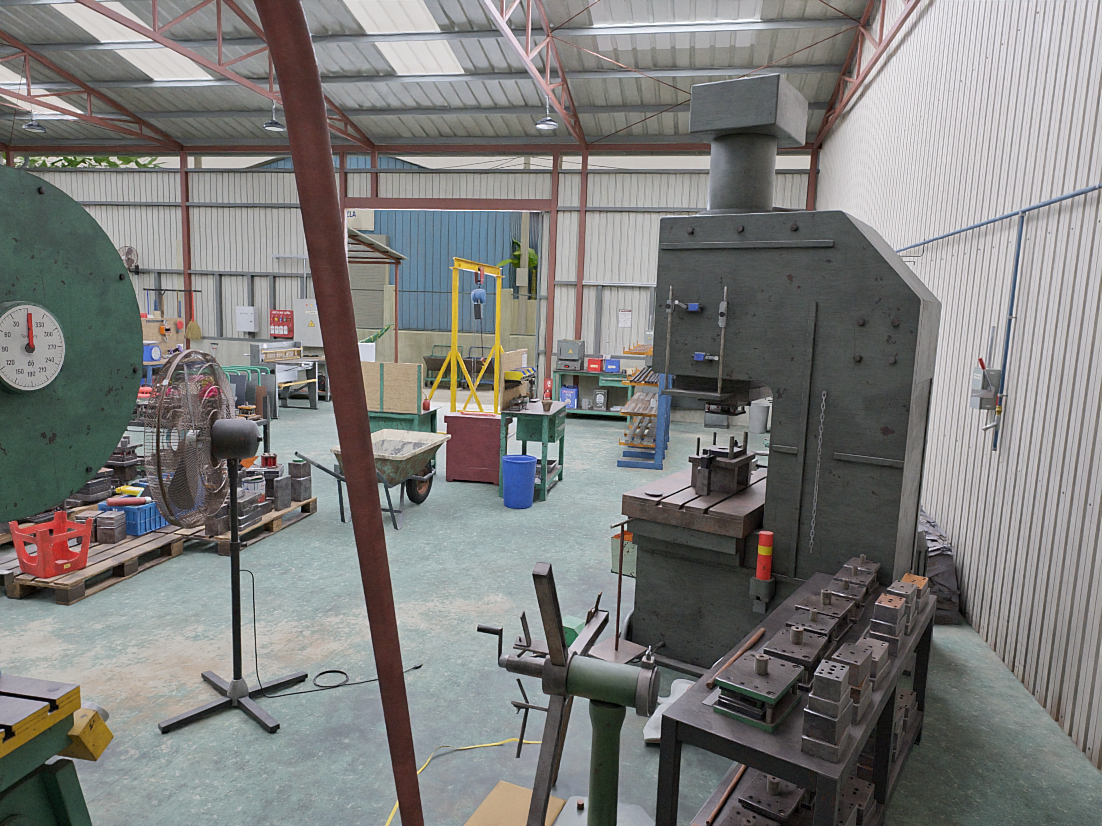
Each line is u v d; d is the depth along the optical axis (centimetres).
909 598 283.8
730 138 375.5
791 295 344.6
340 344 45.8
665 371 377.1
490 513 673.8
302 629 422.5
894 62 749.7
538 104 1161.2
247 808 272.9
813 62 987.7
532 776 297.2
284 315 1409.7
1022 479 402.8
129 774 290.1
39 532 439.9
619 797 286.3
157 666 374.9
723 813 256.3
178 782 286.2
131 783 284.8
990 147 479.4
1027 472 399.4
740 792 267.9
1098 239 341.2
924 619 299.8
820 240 334.1
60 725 195.4
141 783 285.0
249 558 535.0
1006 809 288.0
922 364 341.4
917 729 318.6
